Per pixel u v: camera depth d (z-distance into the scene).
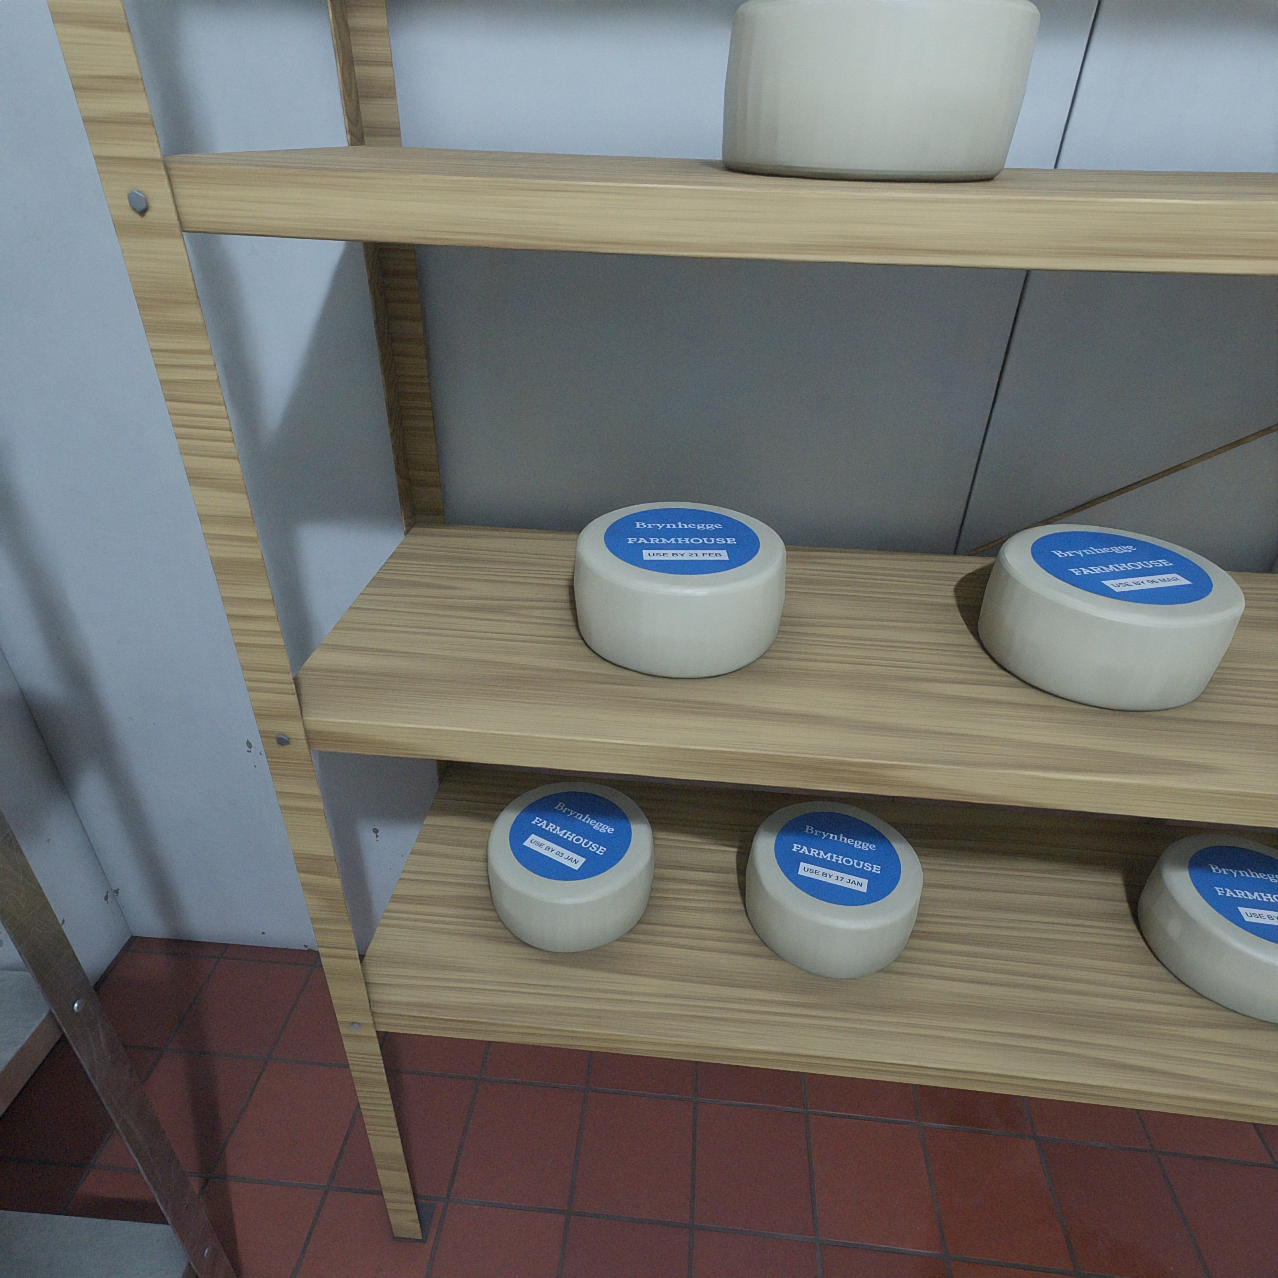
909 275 0.763
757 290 0.780
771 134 0.477
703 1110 1.167
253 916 1.334
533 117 0.723
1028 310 0.770
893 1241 1.041
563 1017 0.790
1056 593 0.626
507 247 0.427
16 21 0.722
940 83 0.441
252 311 0.831
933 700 0.646
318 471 0.916
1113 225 0.400
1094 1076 0.759
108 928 1.329
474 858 0.956
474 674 0.658
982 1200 1.084
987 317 0.776
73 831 1.237
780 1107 1.174
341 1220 1.043
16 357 0.877
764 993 0.818
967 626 0.745
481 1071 1.205
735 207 0.408
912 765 0.582
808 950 0.815
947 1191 1.091
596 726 0.606
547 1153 1.114
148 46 0.722
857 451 0.852
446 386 0.853
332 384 0.862
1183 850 0.885
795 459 0.862
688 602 0.618
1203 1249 1.049
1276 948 0.782
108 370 0.876
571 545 0.865
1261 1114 0.754
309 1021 1.265
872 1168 1.111
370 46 0.683
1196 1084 0.757
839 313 0.785
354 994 0.773
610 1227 1.043
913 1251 1.033
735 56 0.490
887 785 0.593
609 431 0.863
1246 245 0.400
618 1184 1.084
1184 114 0.685
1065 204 0.397
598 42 0.692
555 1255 1.017
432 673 0.658
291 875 1.275
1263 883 0.849
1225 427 0.811
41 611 1.049
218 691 1.094
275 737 0.613
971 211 0.401
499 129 0.730
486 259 0.786
